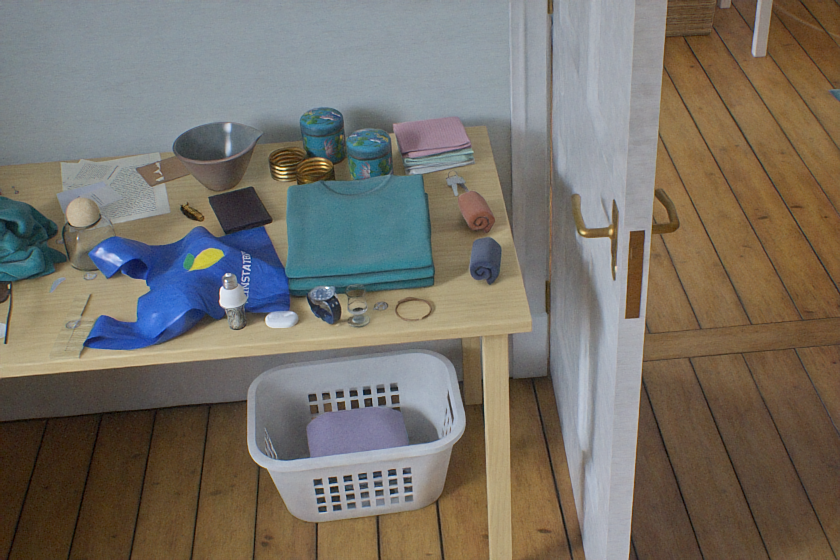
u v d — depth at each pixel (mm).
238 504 2825
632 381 2010
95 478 2925
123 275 2266
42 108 2612
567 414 2798
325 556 2677
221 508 2817
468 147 2513
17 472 2958
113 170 2603
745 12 5012
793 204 3766
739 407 3005
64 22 2499
